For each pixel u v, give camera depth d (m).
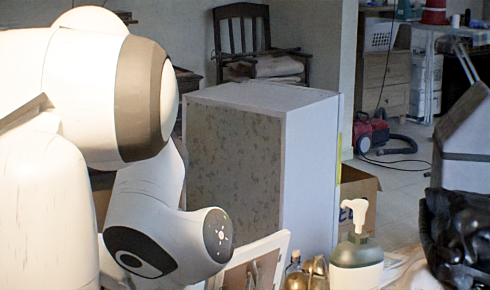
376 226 4.387
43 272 0.624
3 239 0.618
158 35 5.564
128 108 0.674
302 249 3.026
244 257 1.394
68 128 0.681
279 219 2.879
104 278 1.227
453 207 2.437
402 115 6.696
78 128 0.681
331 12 5.459
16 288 0.623
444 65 6.990
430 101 6.654
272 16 5.987
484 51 7.145
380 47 6.487
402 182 5.170
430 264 2.329
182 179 1.125
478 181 3.294
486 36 4.746
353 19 5.445
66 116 0.677
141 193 1.066
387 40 6.573
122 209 1.057
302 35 5.732
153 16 5.512
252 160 2.906
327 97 3.053
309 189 3.008
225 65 5.711
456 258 2.275
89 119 0.678
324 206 3.134
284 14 5.870
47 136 0.650
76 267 0.642
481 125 3.245
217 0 5.816
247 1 5.985
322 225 3.142
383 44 6.497
